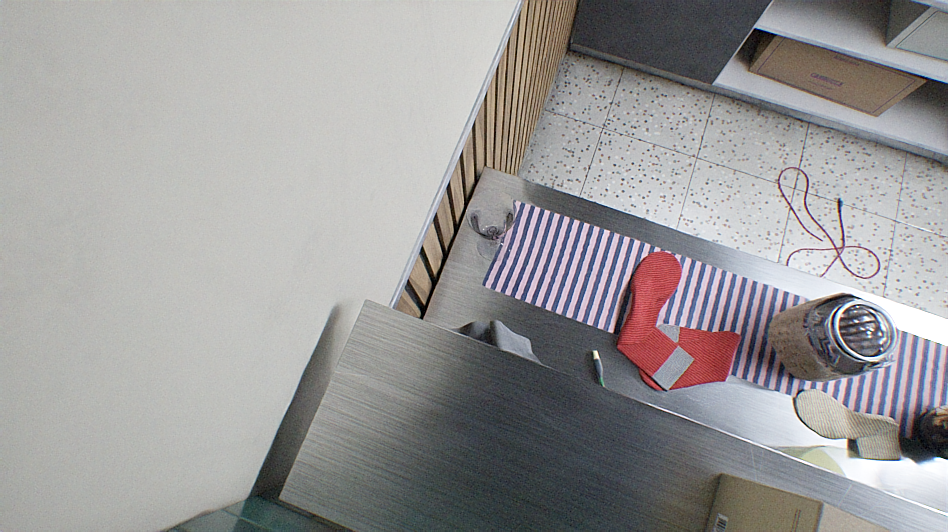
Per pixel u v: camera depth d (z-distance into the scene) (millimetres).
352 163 442
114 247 225
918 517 439
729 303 955
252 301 358
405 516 445
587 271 975
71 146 190
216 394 354
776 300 955
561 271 976
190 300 290
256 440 446
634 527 440
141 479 303
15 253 183
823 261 1904
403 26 447
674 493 447
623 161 2024
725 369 907
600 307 956
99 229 215
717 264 977
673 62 1933
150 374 278
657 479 450
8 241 180
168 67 220
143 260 245
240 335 358
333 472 455
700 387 916
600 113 2083
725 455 455
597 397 470
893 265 1896
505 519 443
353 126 418
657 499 446
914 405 902
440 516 445
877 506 442
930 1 1427
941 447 831
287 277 397
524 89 1315
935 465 876
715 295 960
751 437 892
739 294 959
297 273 411
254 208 321
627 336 925
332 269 481
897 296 1865
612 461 455
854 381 915
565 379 475
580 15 1882
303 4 297
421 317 991
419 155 627
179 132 239
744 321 946
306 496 450
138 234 236
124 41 196
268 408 448
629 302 958
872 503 443
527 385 474
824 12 1701
